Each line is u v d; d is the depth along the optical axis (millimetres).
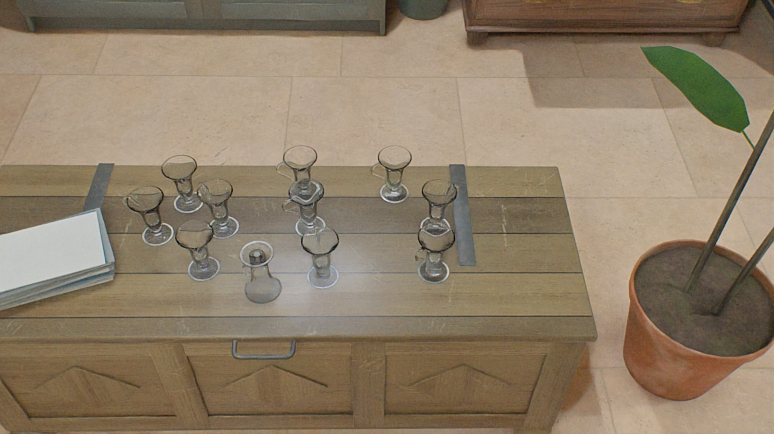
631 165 2432
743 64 2801
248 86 2668
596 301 2070
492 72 2747
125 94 2626
